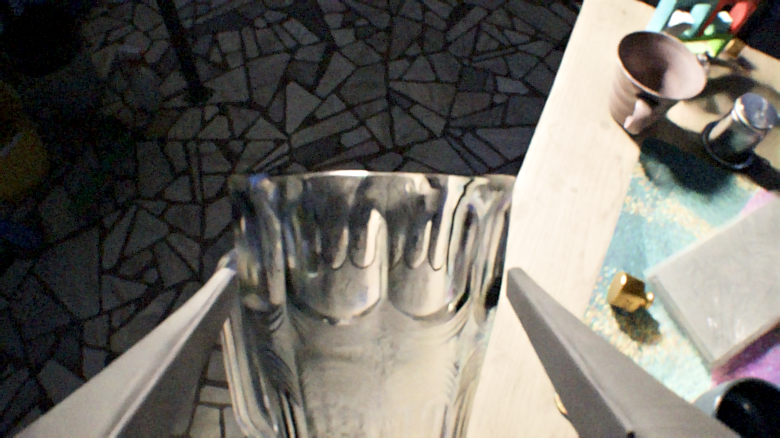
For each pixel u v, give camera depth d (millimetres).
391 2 1915
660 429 74
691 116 636
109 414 77
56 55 1344
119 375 89
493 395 458
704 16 603
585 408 93
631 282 476
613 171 585
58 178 1471
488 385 462
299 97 1665
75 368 1213
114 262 1355
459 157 1587
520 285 138
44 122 1567
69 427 73
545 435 443
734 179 586
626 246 533
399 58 1775
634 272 519
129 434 77
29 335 1240
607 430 83
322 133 1600
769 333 493
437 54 1794
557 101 631
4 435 1117
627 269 520
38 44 1486
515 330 488
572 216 553
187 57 1486
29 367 1202
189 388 106
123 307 1298
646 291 509
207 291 130
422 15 1890
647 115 542
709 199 569
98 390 83
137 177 1488
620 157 596
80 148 1525
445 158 1582
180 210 1444
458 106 1684
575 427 97
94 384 85
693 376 469
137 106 1614
